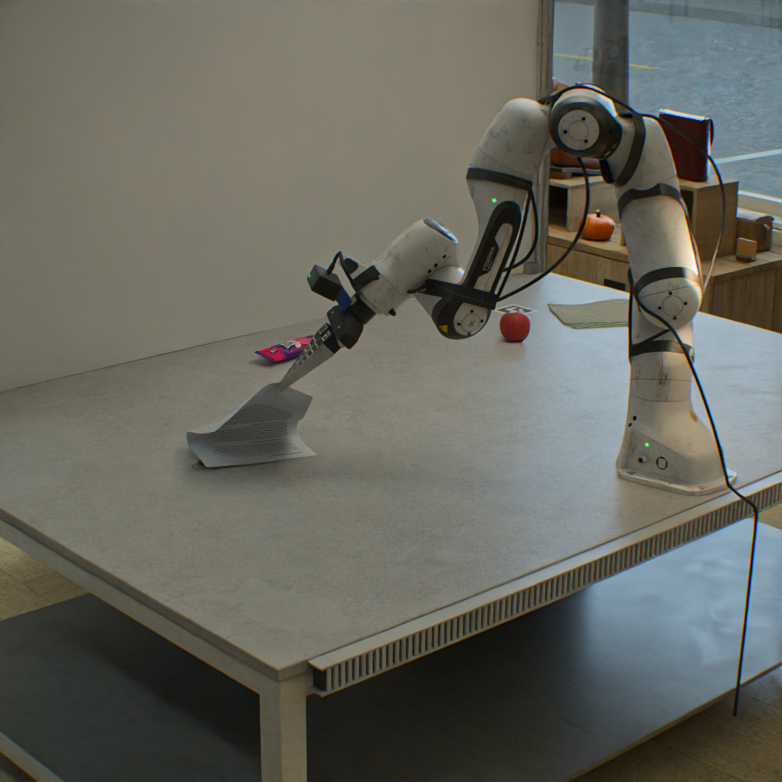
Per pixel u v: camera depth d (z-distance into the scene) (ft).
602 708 10.059
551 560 8.411
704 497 9.231
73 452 9.857
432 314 9.383
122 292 11.413
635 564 8.702
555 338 12.222
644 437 9.437
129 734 9.716
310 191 12.318
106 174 11.085
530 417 10.527
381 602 7.935
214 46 11.410
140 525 8.807
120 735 9.702
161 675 10.443
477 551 8.519
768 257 17.022
